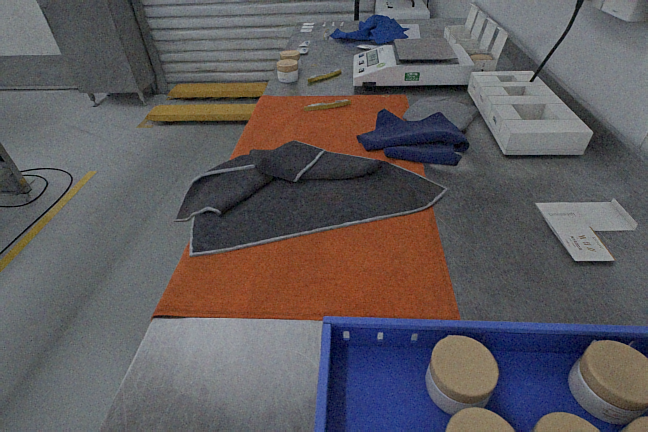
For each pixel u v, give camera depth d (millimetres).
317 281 482
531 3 1007
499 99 766
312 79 1017
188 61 2848
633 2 590
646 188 572
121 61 2567
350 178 650
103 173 2108
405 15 2148
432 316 435
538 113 758
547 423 296
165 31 2722
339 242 535
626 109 651
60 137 2470
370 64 963
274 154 643
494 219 562
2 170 1792
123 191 1965
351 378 376
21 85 3153
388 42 1274
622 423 332
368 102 901
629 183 608
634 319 423
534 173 649
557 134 658
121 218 1791
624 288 456
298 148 688
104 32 2451
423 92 937
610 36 694
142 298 1416
